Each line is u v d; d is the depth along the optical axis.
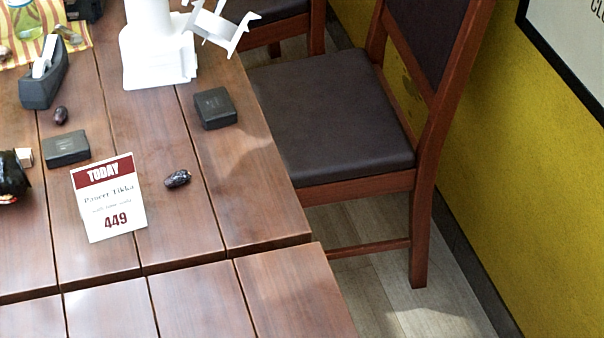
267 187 1.382
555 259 1.634
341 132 1.848
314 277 1.246
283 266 1.271
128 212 1.363
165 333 1.240
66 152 1.510
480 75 1.788
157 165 1.473
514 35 1.613
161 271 1.344
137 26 1.549
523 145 1.666
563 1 1.392
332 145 1.829
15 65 1.757
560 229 1.592
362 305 2.094
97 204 1.345
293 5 2.194
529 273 1.752
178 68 1.580
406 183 1.825
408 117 2.254
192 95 1.573
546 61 1.520
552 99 1.526
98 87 1.651
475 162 1.900
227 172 1.424
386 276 2.134
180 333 1.234
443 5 1.609
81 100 1.636
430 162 1.767
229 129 1.491
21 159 1.530
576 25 1.369
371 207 2.288
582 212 1.504
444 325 2.008
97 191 1.331
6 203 1.464
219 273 1.289
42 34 1.811
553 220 1.611
